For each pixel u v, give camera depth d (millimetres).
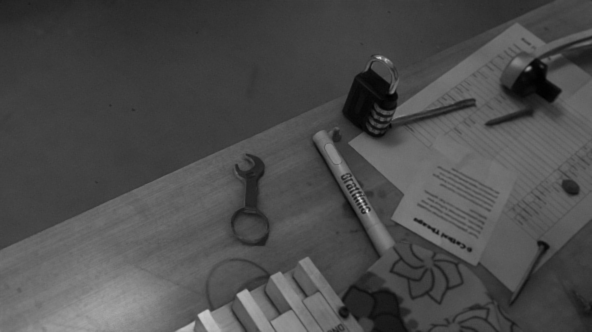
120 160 1852
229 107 1961
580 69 871
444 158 791
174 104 1956
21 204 1770
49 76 1984
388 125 791
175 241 722
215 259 714
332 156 769
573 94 850
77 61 2018
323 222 742
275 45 2088
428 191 767
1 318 671
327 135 783
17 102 1932
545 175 787
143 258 710
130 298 688
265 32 2113
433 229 743
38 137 1876
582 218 761
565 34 902
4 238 1720
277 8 2167
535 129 820
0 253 705
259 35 2105
